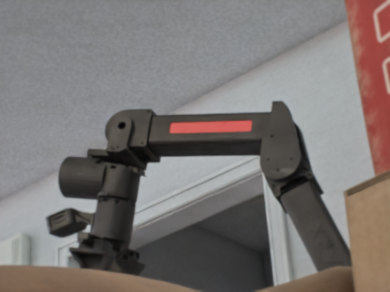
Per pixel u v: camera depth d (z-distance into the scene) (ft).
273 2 10.978
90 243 4.866
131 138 5.097
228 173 11.690
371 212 1.928
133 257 5.254
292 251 10.805
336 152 10.842
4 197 14.391
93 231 5.035
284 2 10.990
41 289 1.789
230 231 15.802
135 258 5.211
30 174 13.872
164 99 12.479
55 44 11.380
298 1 10.990
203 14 11.080
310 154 11.064
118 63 11.768
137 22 11.129
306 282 3.089
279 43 11.628
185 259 15.042
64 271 1.952
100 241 4.848
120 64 11.787
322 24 11.370
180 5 10.922
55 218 5.148
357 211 1.952
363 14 2.329
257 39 11.535
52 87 12.106
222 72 12.057
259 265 16.371
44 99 12.315
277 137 4.780
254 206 15.117
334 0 11.015
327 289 3.008
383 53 2.243
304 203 4.652
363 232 1.926
